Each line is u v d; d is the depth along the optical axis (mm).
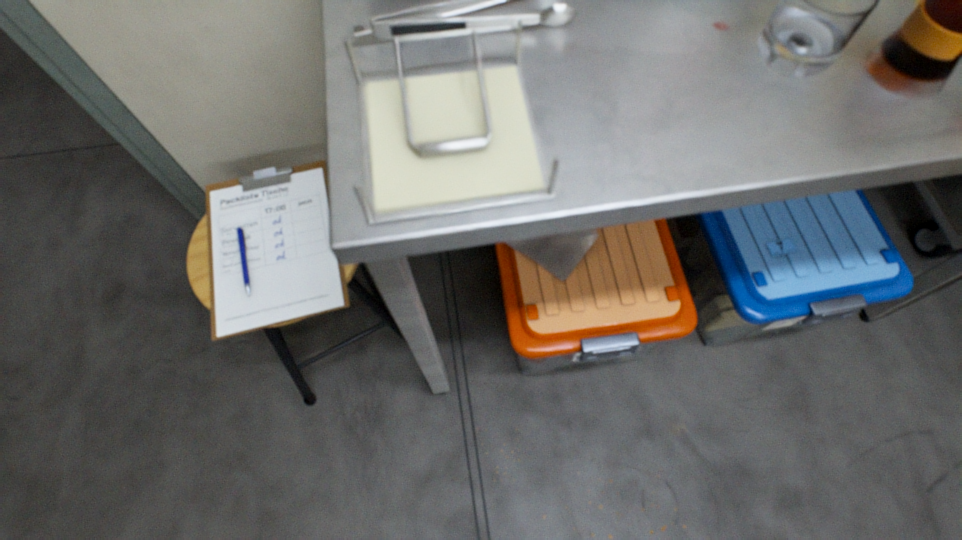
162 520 1140
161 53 933
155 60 943
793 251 1076
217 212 943
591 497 1164
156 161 1159
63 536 1126
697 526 1140
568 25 607
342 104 553
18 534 1128
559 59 584
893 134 539
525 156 512
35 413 1239
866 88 567
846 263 1066
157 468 1186
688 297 1054
